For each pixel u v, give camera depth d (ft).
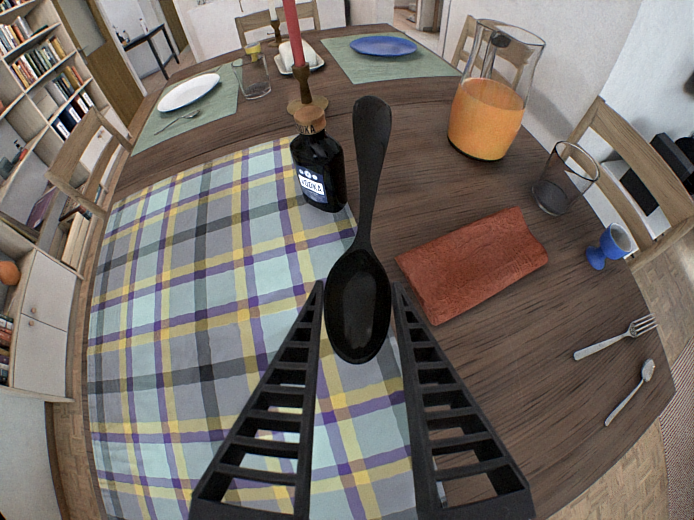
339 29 2.553
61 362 2.756
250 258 1.072
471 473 0.227
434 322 0.879
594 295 0.890
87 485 2.029
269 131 1.499
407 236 1.082
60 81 3.029
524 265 0.928
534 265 0.935
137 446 0.696
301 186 1.085
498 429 0.708
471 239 1.007
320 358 0.872
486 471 0.246
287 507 0.625
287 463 0.703
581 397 0.705
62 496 1.707
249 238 1.117
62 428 2.458
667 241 1.035
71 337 3.243
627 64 1.193
